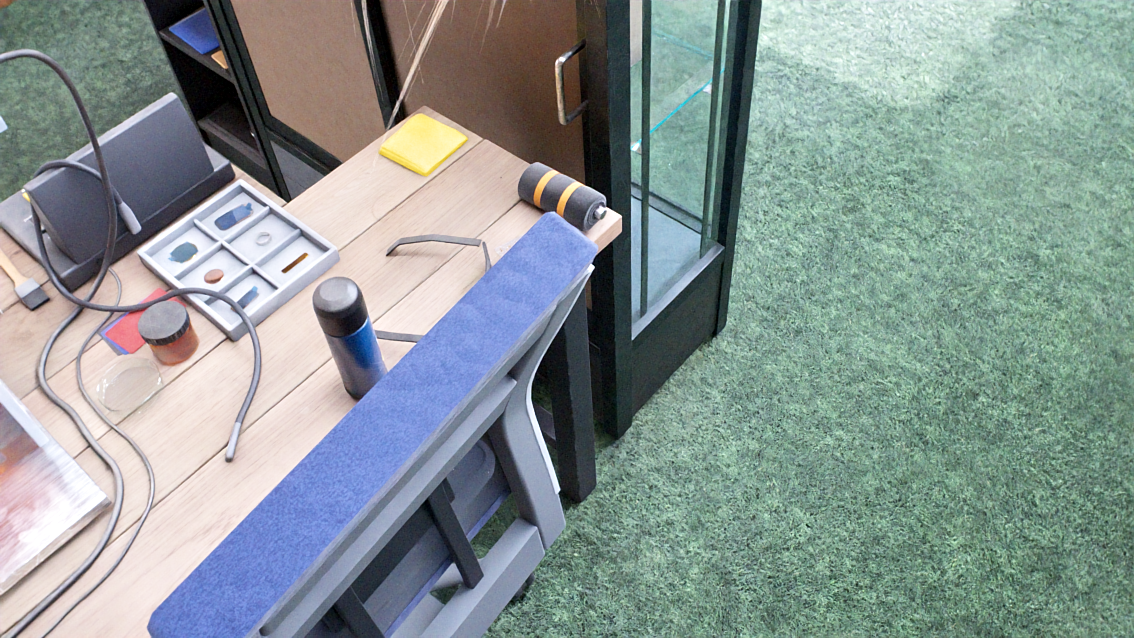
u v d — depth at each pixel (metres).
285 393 1.091
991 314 1.992
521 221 1.236
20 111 2.599
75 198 1.145
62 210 1.138
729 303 2.045
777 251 2.135
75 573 0.957
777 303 2.036
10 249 1.259
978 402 1.866
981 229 2.143
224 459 1.040
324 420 1.065
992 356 1.920
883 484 1.763
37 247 1.209
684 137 2.381
